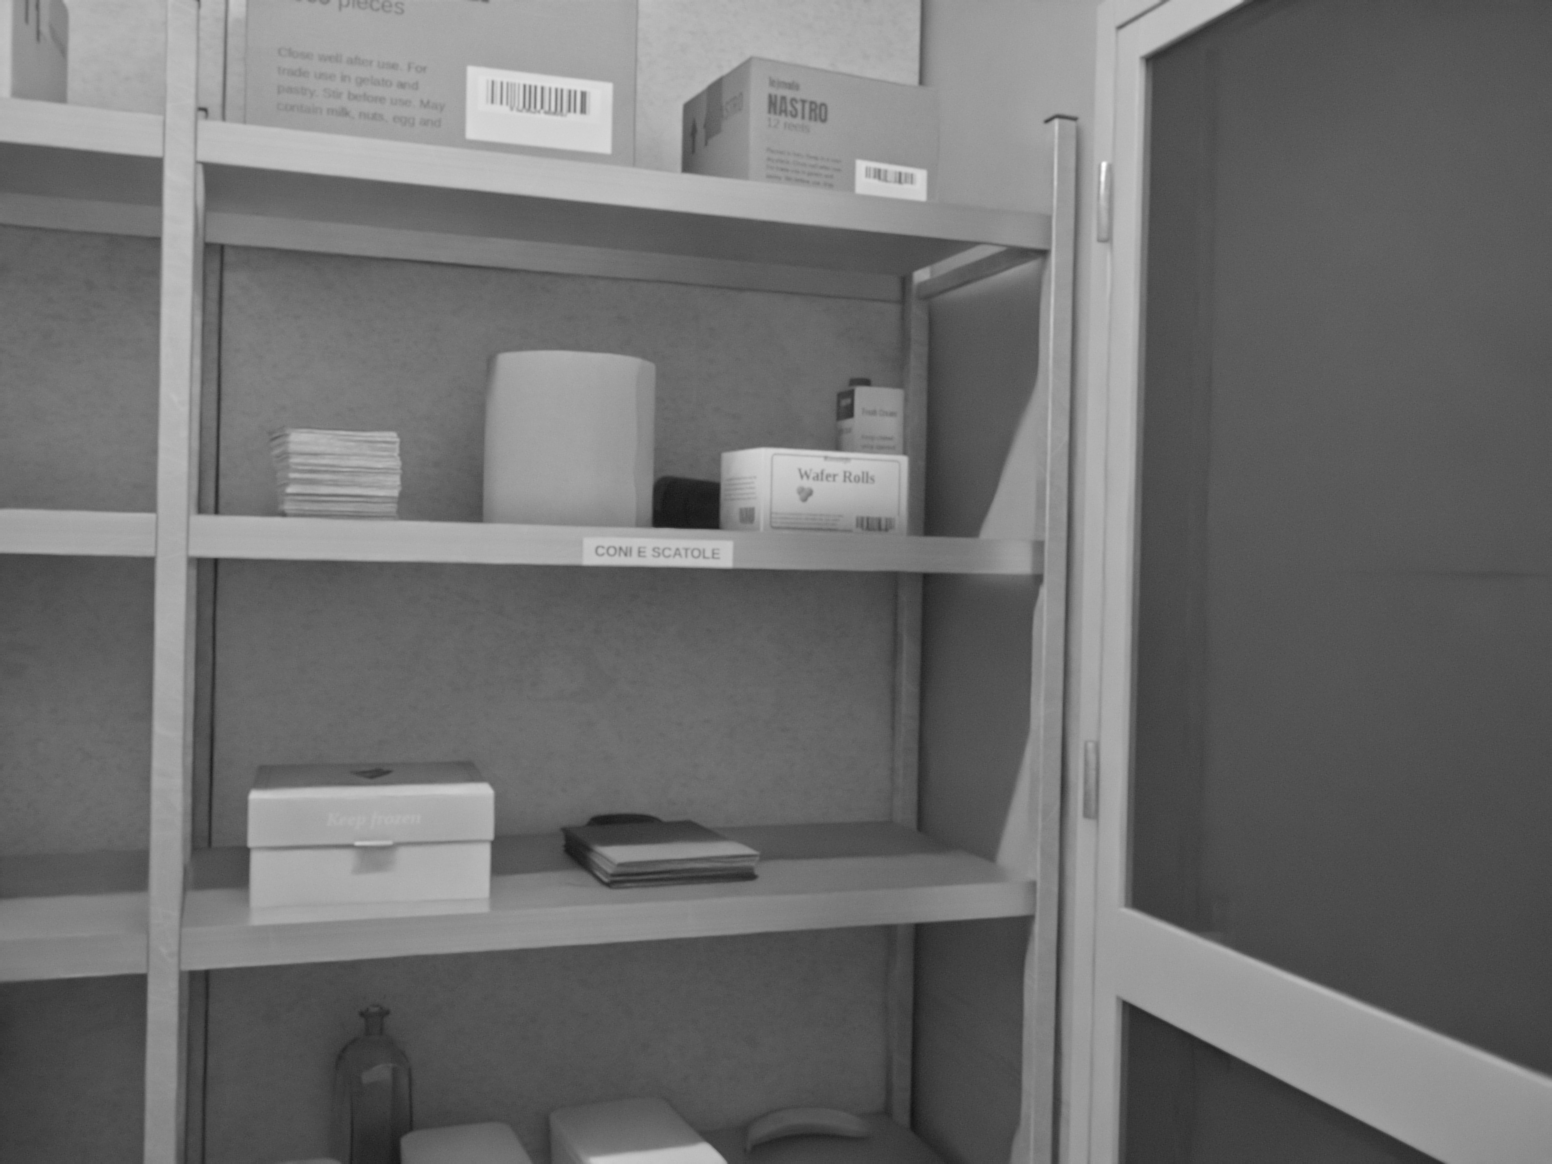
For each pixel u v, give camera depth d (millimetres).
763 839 2103
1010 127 2066
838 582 2277
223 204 1903
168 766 1528
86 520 1501
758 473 1799
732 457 1865
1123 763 1729
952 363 2220
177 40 1521
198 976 1981
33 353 1904
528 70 1687
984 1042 2086
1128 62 1741
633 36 1723
